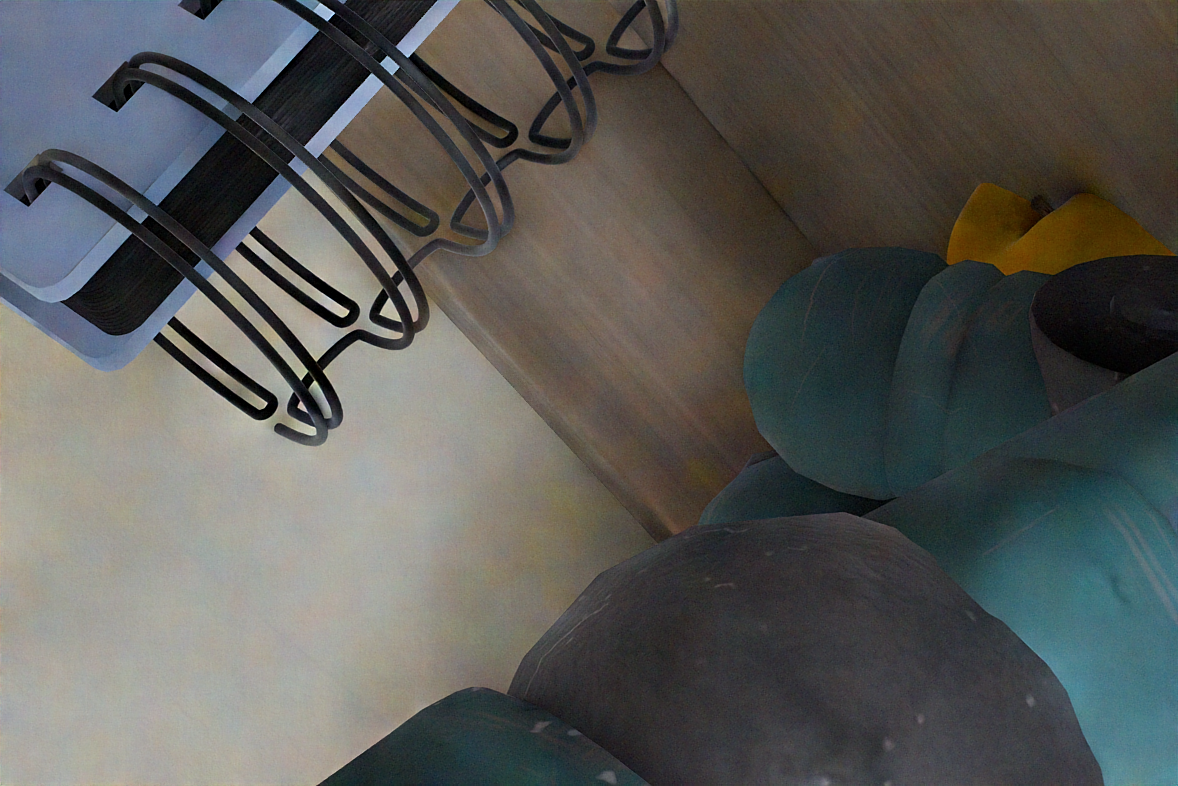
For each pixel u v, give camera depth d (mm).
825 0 487
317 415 240
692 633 82
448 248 263
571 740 80
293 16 252
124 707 544
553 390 558
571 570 588
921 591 83
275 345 550
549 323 556
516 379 564
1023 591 84
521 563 582
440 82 274
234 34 253
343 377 558
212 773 554
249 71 250
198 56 253
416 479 568
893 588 83
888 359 141
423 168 539
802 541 85
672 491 574
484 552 577
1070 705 83
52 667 536
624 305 564
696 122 567
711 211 571
